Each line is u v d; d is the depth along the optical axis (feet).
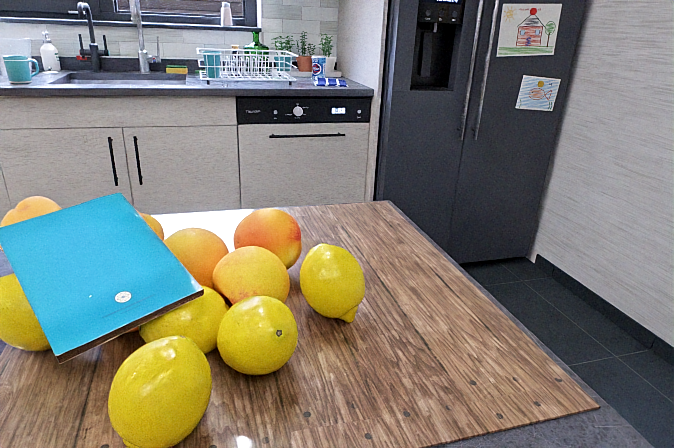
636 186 6.386
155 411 0.914
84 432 1.045
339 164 7.156
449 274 1.788
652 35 5.995
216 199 6.827
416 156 6.977
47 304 1.118
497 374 1.282
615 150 6.667
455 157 7.175
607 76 6.702
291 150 6.853
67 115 5.850
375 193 7.365
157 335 1.181
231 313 1.175
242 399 1.157
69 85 5.822
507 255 8.279
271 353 1.121
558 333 6.573
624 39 6.390
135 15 6.540
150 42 7.503
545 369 1.310
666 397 5.494
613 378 5.760
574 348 6.275
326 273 1.382
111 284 1.191
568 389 1.240
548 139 7.533
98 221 1.378
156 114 6.139
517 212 7.953
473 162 7.303
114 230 1.357
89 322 1.092
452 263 1.889
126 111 6.023
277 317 1.147
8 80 5.996
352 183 7.347
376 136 6.932
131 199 6.483
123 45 7.407
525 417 1.144
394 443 1.056
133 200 6.496
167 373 0.939
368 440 1.060
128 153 6.233
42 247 1.267
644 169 6.250
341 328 1.444
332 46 7.984
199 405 0.970
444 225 7.628
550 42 6.852
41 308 1.106
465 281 1.744
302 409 1.136
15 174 5.948
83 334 1.065
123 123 6.069
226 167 6.681
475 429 1.103
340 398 1.175
